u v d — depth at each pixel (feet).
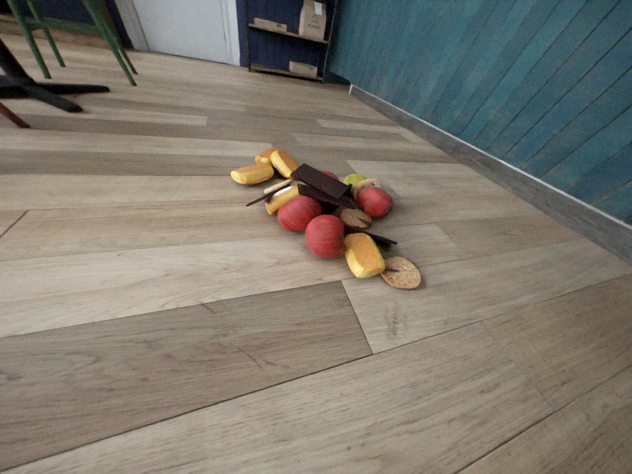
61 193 1.637
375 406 0.975
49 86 2.939
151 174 2.011
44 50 4.848
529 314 1.523
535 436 0.992
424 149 4.083
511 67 2.969
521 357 1.270
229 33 7.243
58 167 1.858
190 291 1.231
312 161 2.828
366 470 0.821
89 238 1.383
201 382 0.934
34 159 1.885
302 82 7.706
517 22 2.860
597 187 2.351
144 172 2.016
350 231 1.878
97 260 1.277
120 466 0.731
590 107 2.342
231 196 1.967
